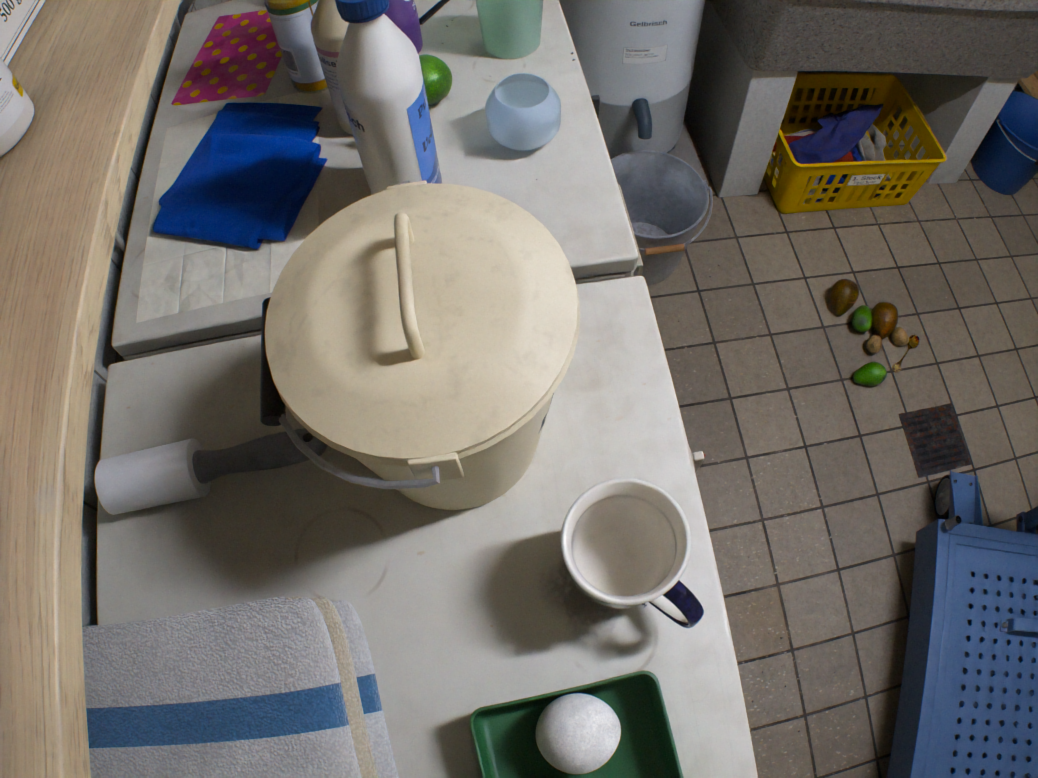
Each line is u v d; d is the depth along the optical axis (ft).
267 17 2.944
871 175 5.740
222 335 2.315
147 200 2.498
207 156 2.503
